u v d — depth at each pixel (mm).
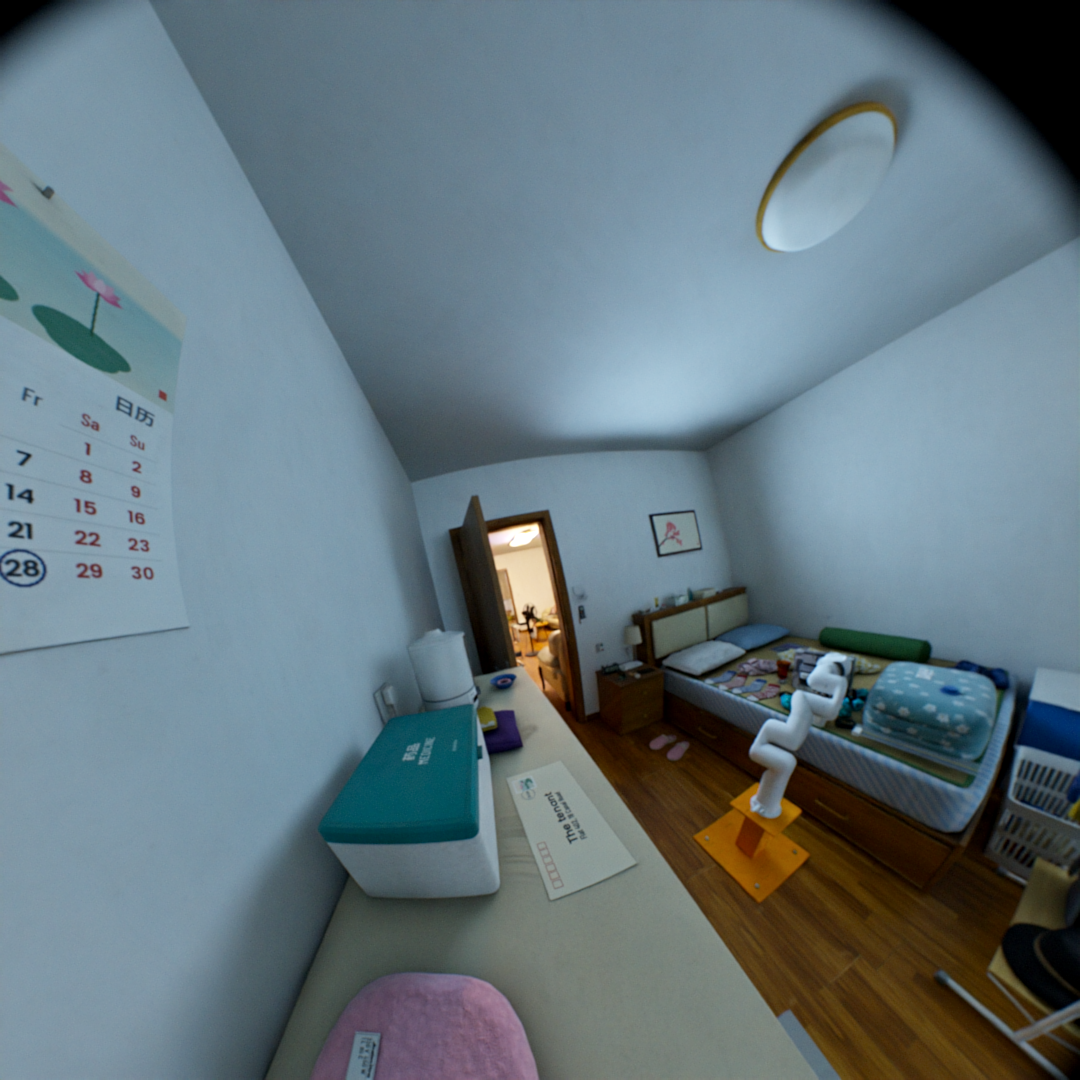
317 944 148
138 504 109
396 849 185
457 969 124
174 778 112
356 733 409
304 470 384
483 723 527
